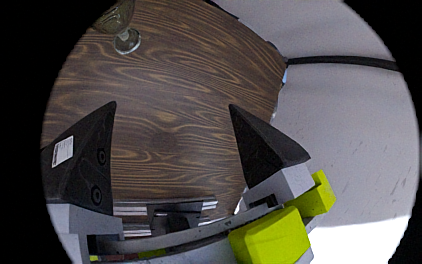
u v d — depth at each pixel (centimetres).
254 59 33.6
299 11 14.7
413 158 9.0
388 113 14.1
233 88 35.1
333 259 21.9
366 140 20.8
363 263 13.8
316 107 33.2
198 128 35.1
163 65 22.7
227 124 39.6
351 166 23.9
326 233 26.6
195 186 43.4
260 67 36.0
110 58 14.9
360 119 21.7
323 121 32.2
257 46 31.7
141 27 15.0
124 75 18.8
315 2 10.1
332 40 18.5
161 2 13.2
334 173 28.3
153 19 15.2
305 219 5.7
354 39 13.2
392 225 11.2
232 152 45.7
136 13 12.1
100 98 17.5
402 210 9.8
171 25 18.2
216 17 21.6
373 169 18.5
